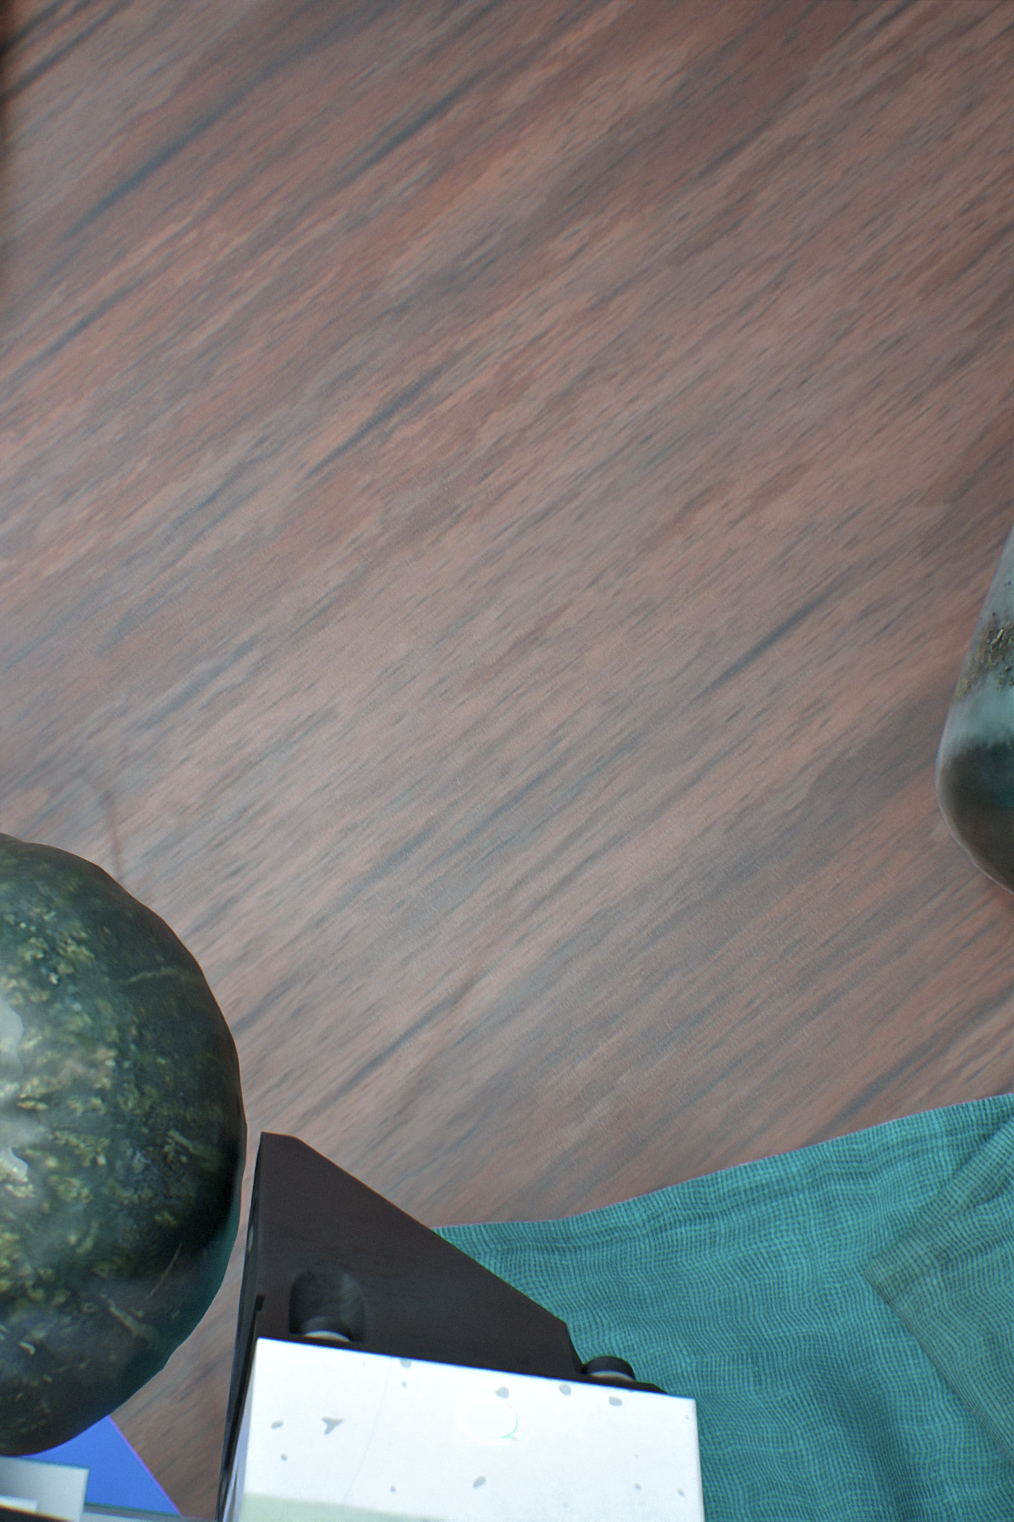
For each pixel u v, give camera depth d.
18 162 0.631
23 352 0.617
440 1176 0.556
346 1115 0.562
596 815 0.572
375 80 0.625
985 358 0.589
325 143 0.622
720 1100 0.553
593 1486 0.286
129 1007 0.343
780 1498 0.527
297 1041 0.567
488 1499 0.282
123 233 0.622
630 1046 0.558
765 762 0.571
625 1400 0.296
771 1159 0.548
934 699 0.570
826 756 0.570
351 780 0.581
